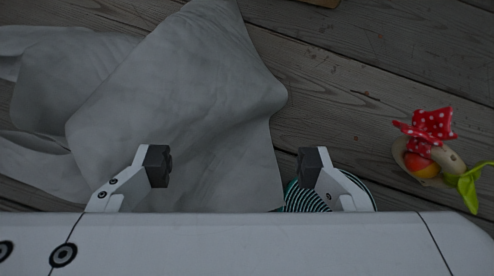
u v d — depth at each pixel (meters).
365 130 0.311
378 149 0.307
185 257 0.086
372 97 0.321
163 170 0.130
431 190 0.302
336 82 0.321
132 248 0.087
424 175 0.265
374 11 0.346
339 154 0.302
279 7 0.335
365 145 0.307
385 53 0.334
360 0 0.348
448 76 0.335
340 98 0.317
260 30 0.327
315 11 0.338
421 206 0.297
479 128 0.324
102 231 0.091
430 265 0.089
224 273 0.083
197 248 0.089
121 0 0.320
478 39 0.350
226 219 0.098
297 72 0.319
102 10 0.315
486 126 0.325
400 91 0.326
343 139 0.306
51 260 0.083
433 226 0.099
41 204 0.266
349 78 0.323
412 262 0.089
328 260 0.088
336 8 0.342
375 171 0.302
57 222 0.093
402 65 0.333
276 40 0.326
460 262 0.090
